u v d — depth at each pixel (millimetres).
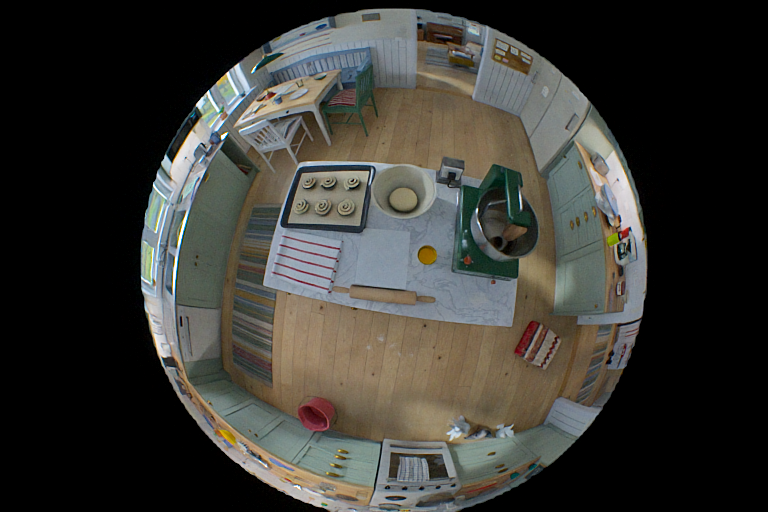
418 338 1662
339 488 591
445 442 1383
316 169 1000
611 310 745
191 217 1090
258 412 1224
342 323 1701
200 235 1281
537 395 1468
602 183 942
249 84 1269
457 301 867
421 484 700
